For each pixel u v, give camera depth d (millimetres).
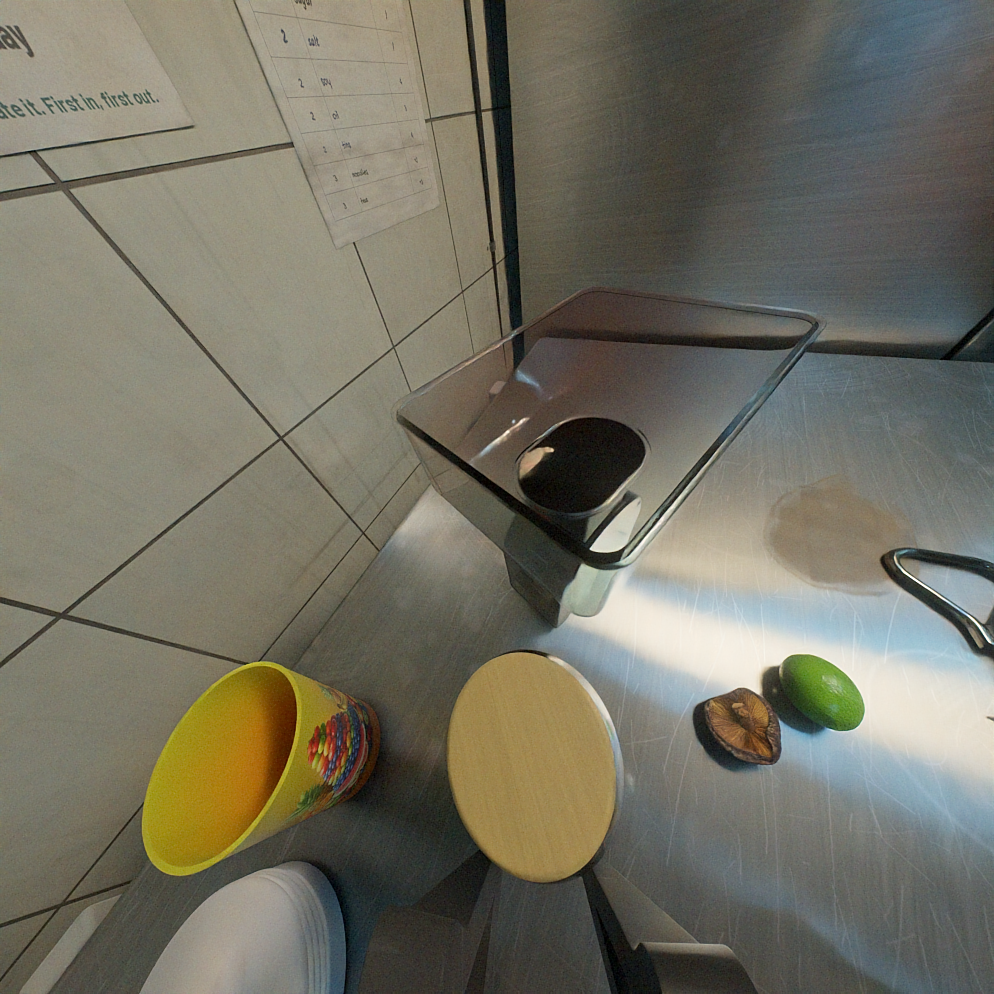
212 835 158
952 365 399
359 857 208
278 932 160
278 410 313
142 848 307
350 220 326
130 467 230
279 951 156
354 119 304
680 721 224
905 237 377
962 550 262
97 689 246
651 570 298
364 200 334
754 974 157
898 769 191
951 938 154
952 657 220
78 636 229
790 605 258
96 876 279
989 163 321
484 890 98
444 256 469
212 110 220
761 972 157
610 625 273
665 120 400
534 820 74
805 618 251
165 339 229
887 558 262
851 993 149
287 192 272
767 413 403
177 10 196
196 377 250
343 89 289
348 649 301
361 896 197
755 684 229
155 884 217
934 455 323
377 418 434
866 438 351
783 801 191
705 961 66
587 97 418
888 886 166
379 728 253
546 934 176
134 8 182
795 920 164
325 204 301
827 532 290
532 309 663
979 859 166
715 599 272
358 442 415
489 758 82
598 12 367
